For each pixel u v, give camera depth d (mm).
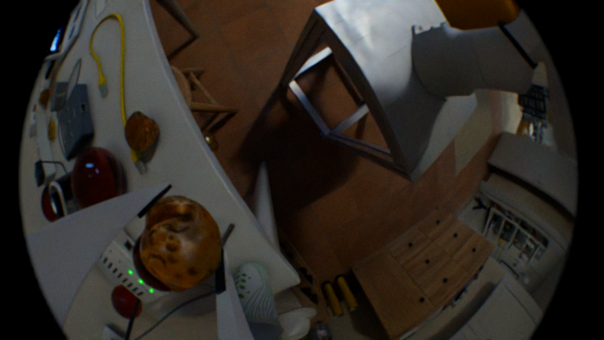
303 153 994
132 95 136
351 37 215
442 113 294
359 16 201
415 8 196
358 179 1125
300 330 723
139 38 108
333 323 1302
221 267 71
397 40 224
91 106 112
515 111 1500
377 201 1225
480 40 93
